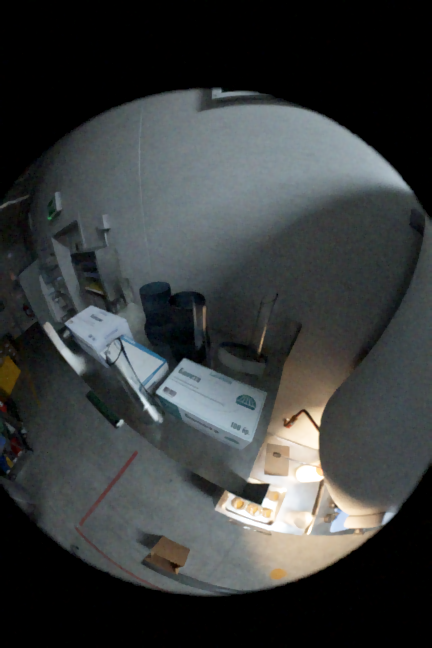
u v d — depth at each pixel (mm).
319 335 432
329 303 363
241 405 288
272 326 503
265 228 335
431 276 65
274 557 573
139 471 1320
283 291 416
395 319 173
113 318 485
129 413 359
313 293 373
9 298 2343
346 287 313
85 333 425
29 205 847
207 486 1261
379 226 178
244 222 349
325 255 301
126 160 315
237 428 255
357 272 276
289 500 618
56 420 1554
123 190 412
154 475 1310
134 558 521
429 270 68
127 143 258
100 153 296
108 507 940
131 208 456
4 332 2337
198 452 302
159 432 331
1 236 1264
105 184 412
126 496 1086
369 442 150
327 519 421
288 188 245
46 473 957
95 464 1276
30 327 3236
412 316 117
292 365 555
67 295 1479
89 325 457
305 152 161
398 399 119
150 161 306
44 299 1925
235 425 259
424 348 86
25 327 3131
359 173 125
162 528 883
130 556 530
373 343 339
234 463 284
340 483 178
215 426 262
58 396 1842
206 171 290
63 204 585
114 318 485
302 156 172
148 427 338
